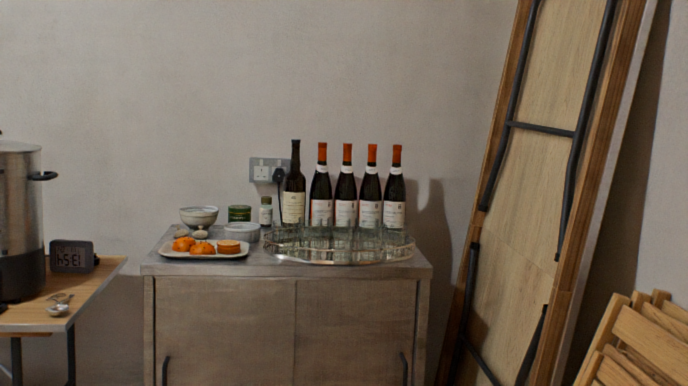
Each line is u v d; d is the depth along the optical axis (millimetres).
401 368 1957
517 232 1918
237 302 1852
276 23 2275
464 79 2367
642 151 1530
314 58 2306
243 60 2285
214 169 2339
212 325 1857
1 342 2372
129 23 2231
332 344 1924
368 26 2305
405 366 1872
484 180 2199
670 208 1416
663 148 1447
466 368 2149
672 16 1427
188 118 2301
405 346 1946
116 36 2234
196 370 1874
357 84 2335
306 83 2318
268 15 2268
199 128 2310
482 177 2196
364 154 2379
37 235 1807
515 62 2142
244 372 1889
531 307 1739
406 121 2373
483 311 2083
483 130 2405
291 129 2340
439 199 2433
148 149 2306
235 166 2344
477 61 2361
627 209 1590
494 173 2123
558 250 1566
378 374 1953
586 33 1693
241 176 2352
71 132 2273
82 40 2226
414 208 2430
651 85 1500
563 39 1829
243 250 1935
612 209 1661
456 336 2283
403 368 1876
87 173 2301
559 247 1565
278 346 1885
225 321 1858
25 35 2208
